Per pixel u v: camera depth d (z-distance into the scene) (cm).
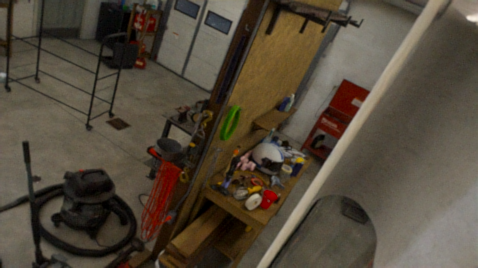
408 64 45.5
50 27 587.2
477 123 46.2
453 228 38.9
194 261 238.5
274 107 322.7
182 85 637.5
